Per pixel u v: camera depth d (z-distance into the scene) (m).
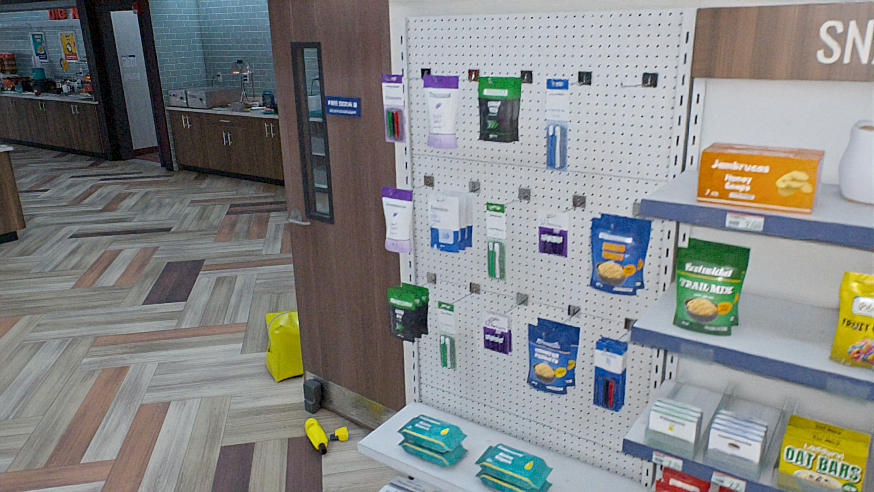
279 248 5.785
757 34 1.497
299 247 3.124
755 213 1.301
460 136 2.068
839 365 1.333
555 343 1.863
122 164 9.587
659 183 1.750
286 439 3.107
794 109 1.526
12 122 11.315
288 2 2.738
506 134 1.765
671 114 1.685
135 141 10.165
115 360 3.894
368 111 2.611
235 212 6.948
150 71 8.916
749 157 1.315
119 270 5.353
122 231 6.390
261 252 5.694
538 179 1.952
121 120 9.728
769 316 1.557
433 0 2.054
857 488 1.342
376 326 2.919
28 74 12.054
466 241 2.032
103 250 5.851
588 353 2.015
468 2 1.987
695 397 1.783
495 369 2.241
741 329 1.496
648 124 1.725
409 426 2.167
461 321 2.270
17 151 10.849
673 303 1.640
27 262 5.594
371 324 2.937
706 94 1.625
